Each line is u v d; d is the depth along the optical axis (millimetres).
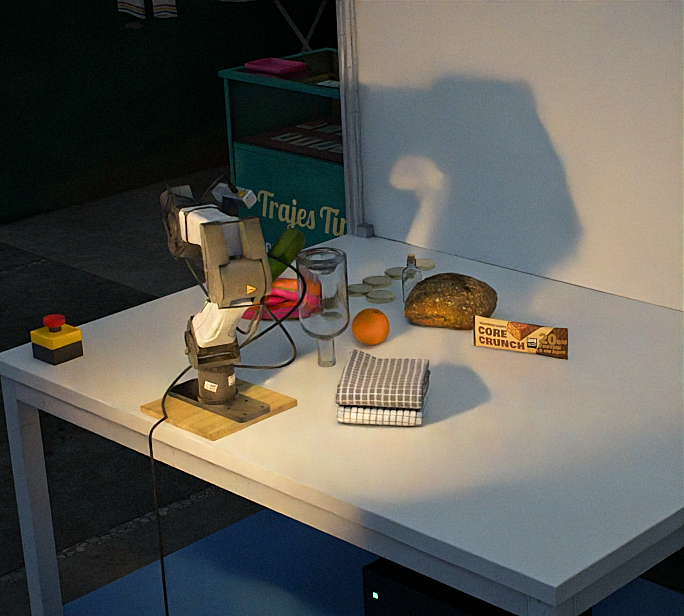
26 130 6751
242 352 2981
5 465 4482
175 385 2783
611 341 2948
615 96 3051
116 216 6797
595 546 2218
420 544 2291
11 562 3946
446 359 2901
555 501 2352
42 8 6673
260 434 2627
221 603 3251
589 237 3192
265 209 5326
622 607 3165
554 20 3103
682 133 2966
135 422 2731
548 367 2843
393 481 2439
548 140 3197
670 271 3074
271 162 5236
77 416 2880
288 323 3117
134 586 3333
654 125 3006
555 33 3110
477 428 2610
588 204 3170
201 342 2644
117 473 4400
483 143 3322
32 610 3211
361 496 2397
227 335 2630
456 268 3387
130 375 2898
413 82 3415
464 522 2303
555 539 2243
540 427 2602
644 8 2949
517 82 3212
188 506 4190
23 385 2986
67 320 5592
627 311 3093
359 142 3577
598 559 2184
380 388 2613
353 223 3629
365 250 3534
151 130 7205
